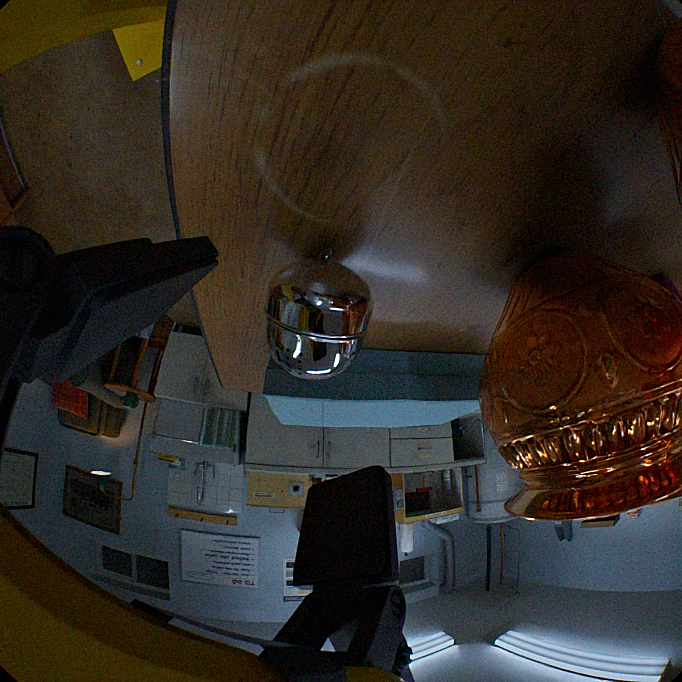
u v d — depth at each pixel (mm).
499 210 103
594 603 740
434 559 1985
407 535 1599
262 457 1441
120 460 1533
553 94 50
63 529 1022
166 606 1095
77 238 871
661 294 56
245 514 1716
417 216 112
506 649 711
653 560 582
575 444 69
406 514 1880
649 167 56
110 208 779
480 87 57
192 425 1404
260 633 1126
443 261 138
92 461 1420
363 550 57
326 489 85
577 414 68
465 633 1031
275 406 240
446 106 66
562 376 74
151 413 1799
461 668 662
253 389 369
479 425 2084
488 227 113
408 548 1549
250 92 62
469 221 112
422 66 54
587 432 65
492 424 112
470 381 235
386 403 223
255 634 1101
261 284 158
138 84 398
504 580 1714
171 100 58
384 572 50
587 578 1024
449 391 228
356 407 233
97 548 1164
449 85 59
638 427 51
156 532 1393
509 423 97
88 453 1431
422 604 1605
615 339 61
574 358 71
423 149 82
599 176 73
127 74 355
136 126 520
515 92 55
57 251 907
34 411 1103
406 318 192
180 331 1646
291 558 1647
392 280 154
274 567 1574
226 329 209
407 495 1989
